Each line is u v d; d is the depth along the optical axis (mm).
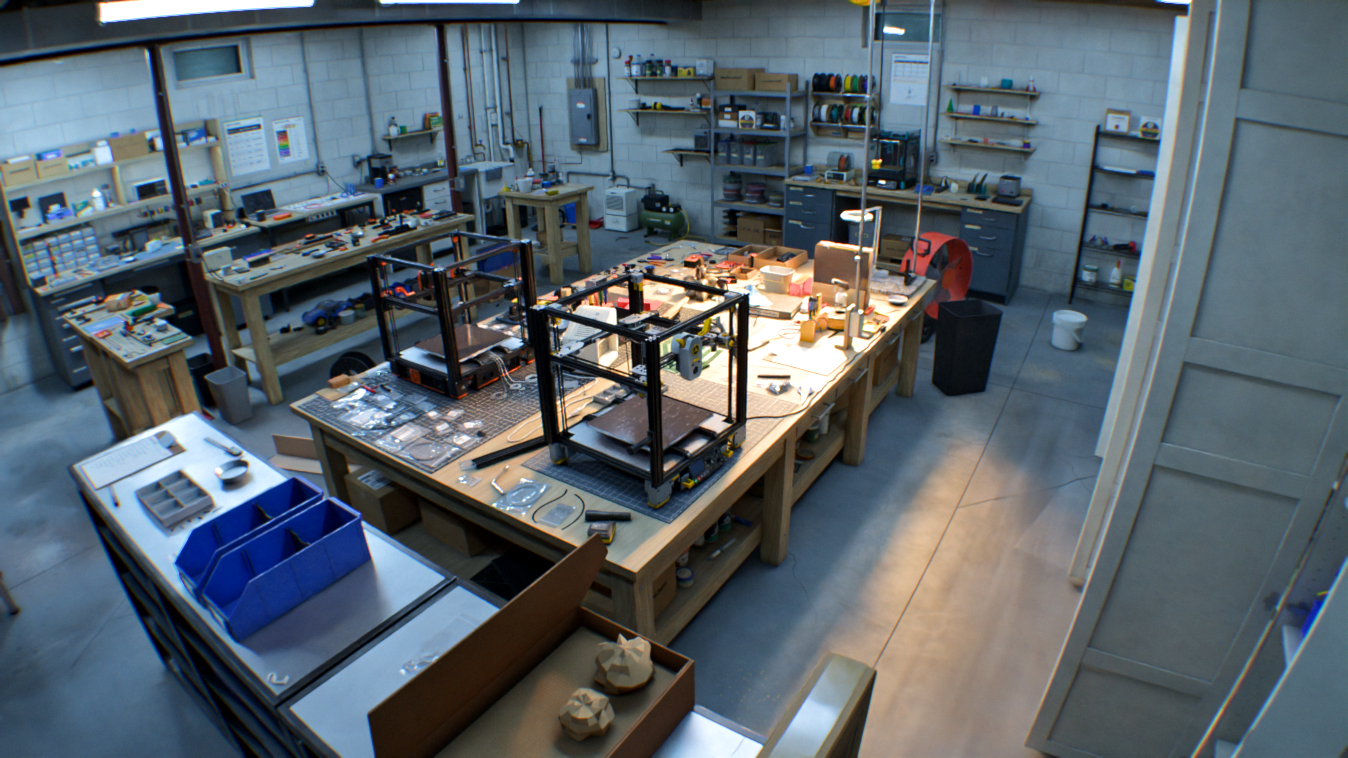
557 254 6577
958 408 4293
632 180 8537
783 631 2672
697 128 7614
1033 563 2943
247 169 6165
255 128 6127
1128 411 2446
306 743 1178
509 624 1101
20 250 4429
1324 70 1092
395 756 984
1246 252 1302
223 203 5965
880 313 3664
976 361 4363
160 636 2174
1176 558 1605
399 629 1434
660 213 8060
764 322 3600
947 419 4171
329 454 2918
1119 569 1703
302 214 6120
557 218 6466
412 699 942
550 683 1203
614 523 2060
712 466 2330
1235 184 1271
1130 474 1606
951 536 3158
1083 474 3559
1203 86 1939
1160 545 1620
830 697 863
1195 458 1501
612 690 1166
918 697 2333
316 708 1225
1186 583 1608
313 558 1504
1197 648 1640
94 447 3951
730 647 2605
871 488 3545
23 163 4316
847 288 3601
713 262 4558
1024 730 2154
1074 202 5901
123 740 2054
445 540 2852
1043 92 5713
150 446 2121
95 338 3317
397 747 975
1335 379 1263
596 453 2277
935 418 4187
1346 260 1184
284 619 1443
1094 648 1816
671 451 2269
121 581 2176
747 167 7169
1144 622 1707
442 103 5440
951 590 2829
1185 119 2007
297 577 1474
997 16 5680
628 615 2080
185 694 2284
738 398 2421
